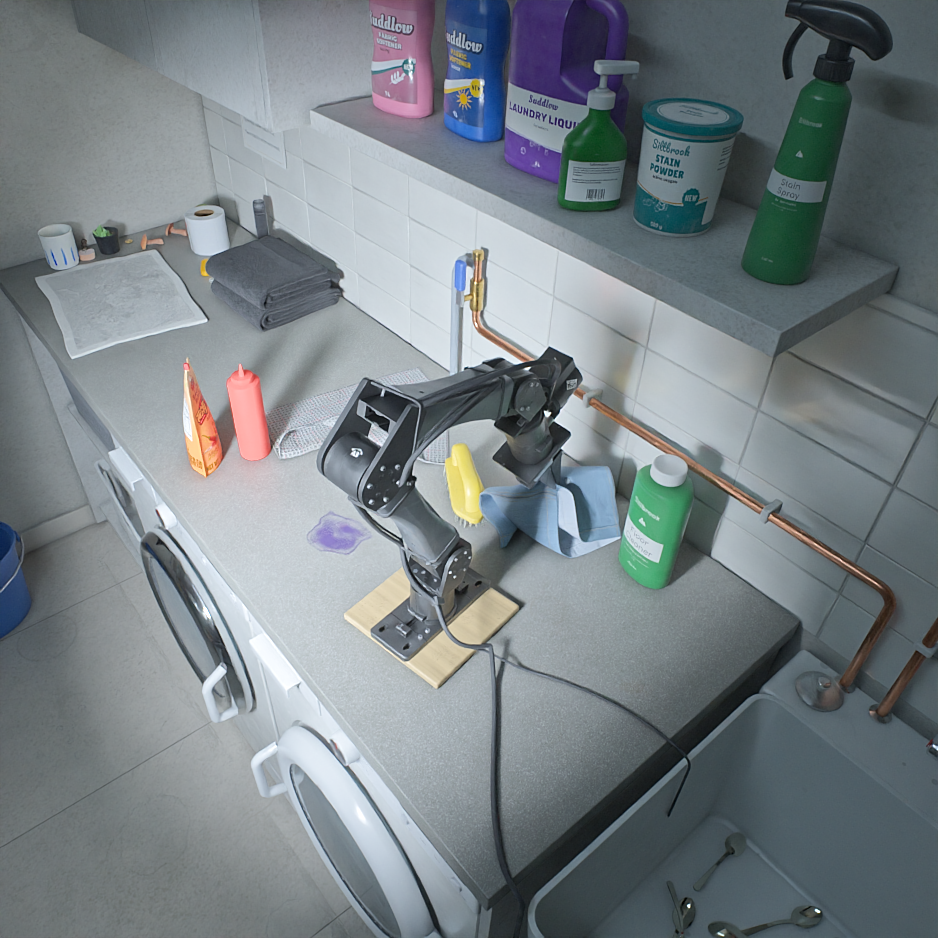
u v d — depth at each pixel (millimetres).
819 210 780
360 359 1699
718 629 1169
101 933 1642
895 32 779
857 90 831
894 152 828
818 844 1157
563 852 1025
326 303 1855
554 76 948
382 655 1122
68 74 1857
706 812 1284
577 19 914
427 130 1181
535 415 1077
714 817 1304
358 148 1187
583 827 1022
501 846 916
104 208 2078
